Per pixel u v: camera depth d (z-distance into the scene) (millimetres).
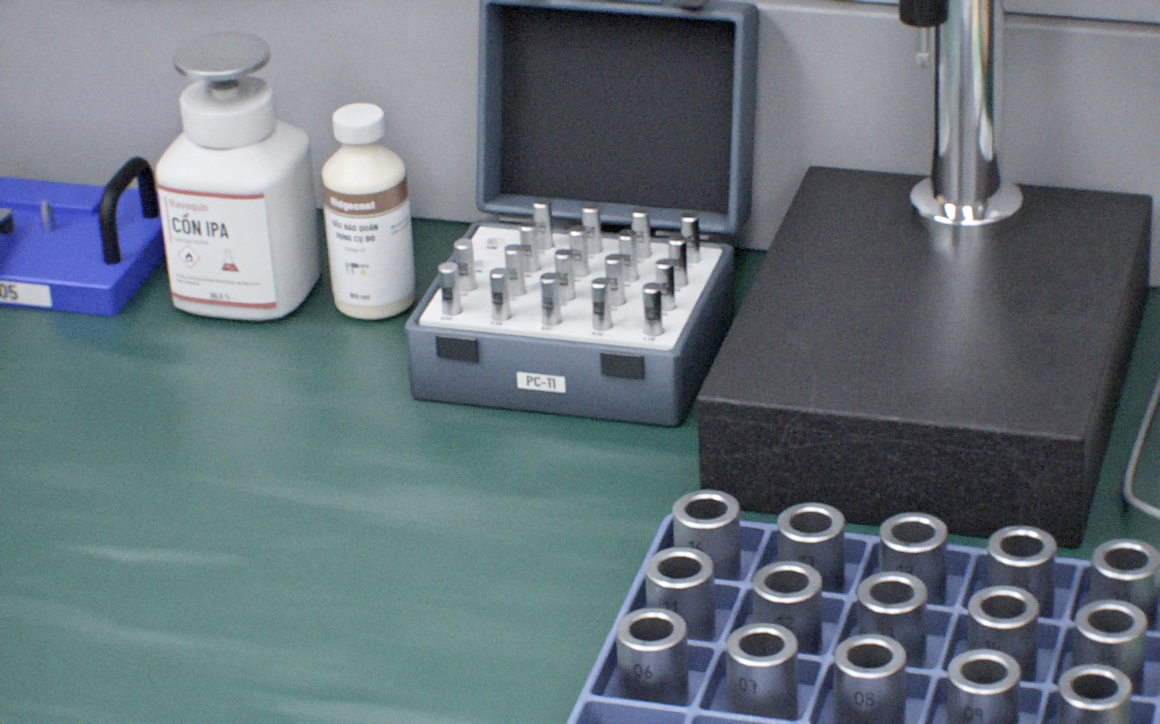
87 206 1443
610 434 1290
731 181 1347
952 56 1283
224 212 1353
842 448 1209
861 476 1213
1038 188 1349
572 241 1326
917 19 1176
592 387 1292
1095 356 1228
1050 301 1266
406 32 1409
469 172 1437
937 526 1162
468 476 1268
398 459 1281
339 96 1436
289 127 1378
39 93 1480
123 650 1175
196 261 1371
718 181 1371
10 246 1422
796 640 1105
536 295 1322
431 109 1426
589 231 1345
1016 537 1157
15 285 1398
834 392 1214
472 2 1392
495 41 1372
